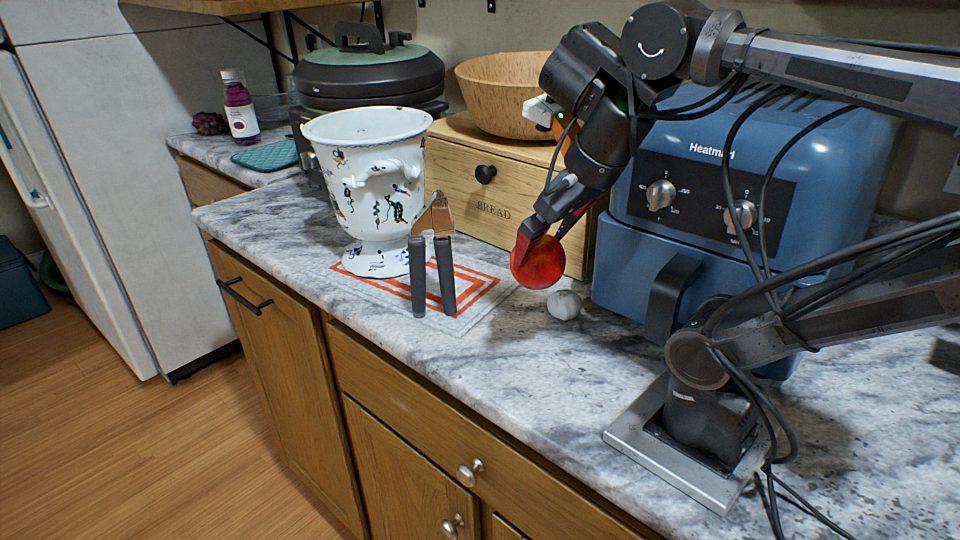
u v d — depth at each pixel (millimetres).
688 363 507
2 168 2468
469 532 860
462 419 726
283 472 1677
